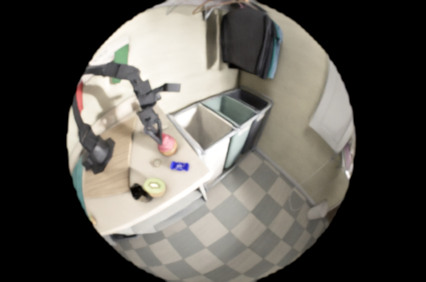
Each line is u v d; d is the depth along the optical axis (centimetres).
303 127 69.2
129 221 16.9
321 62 23.3
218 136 80.4
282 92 72.2
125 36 18.1
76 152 23.6
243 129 74.8
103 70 10.3
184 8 22.6
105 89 32.0
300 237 49.3
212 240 71.8
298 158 85.9
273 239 62.4
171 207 55.7
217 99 89.4
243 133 80.2
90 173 22.4
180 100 77.6
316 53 21.7
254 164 128.7
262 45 36.3
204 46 56.6
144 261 35.6
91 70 6.8
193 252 61.1
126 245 44.3
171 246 63.3
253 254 54.5
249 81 95.0
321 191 61.3
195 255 58.5
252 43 38.3
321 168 60.3
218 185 113.2
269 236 66.5
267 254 49.7
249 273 32.8
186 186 26.1
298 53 37.2
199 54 59.8
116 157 29.7
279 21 24.1
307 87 49.0
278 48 42.4
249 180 115.1
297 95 61.0
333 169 45.0
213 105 90.8
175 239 70.1
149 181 23.1
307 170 78.3
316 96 45.3
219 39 57.4
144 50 35.2
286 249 45.3
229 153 89.3
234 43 48.4
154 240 64.5
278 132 97.7
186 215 81.9
